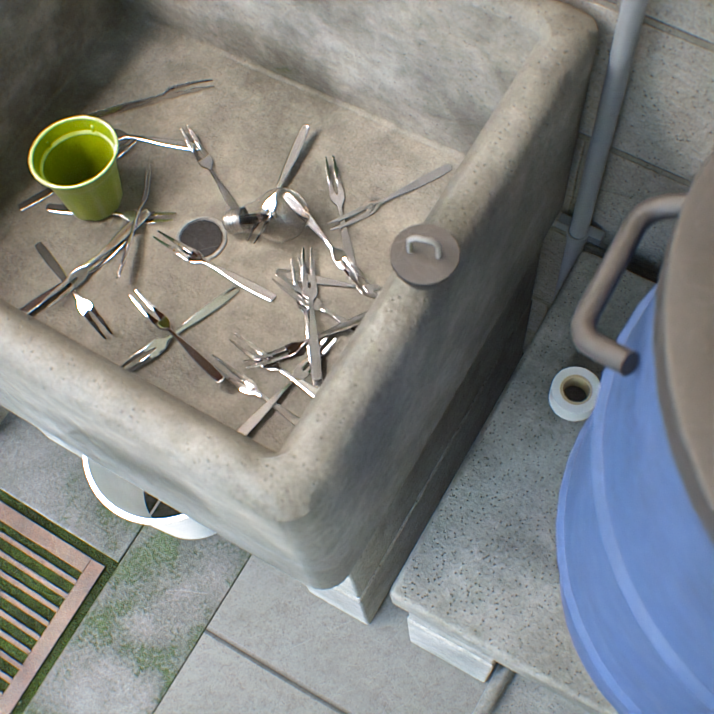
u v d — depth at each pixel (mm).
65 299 1094
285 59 1151
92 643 1490
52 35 1148
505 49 936
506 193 839
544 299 1433
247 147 1153
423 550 1057
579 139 1079
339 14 1024
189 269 1098
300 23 1074
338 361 787
